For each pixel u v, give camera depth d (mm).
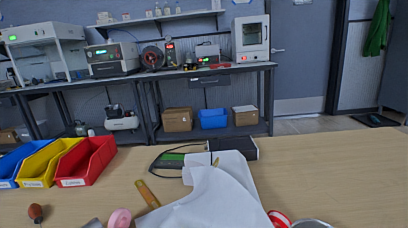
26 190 520
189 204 323
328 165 500
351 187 417
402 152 512
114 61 1883
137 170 570
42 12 2229
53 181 536
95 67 1888
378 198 379
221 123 2141
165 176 523
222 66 1757
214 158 458
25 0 2185
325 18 2270
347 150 554
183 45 2310
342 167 485
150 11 2050
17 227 397
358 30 2186
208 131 2112
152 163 564
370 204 368
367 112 2529
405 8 1937
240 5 2158
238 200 310
